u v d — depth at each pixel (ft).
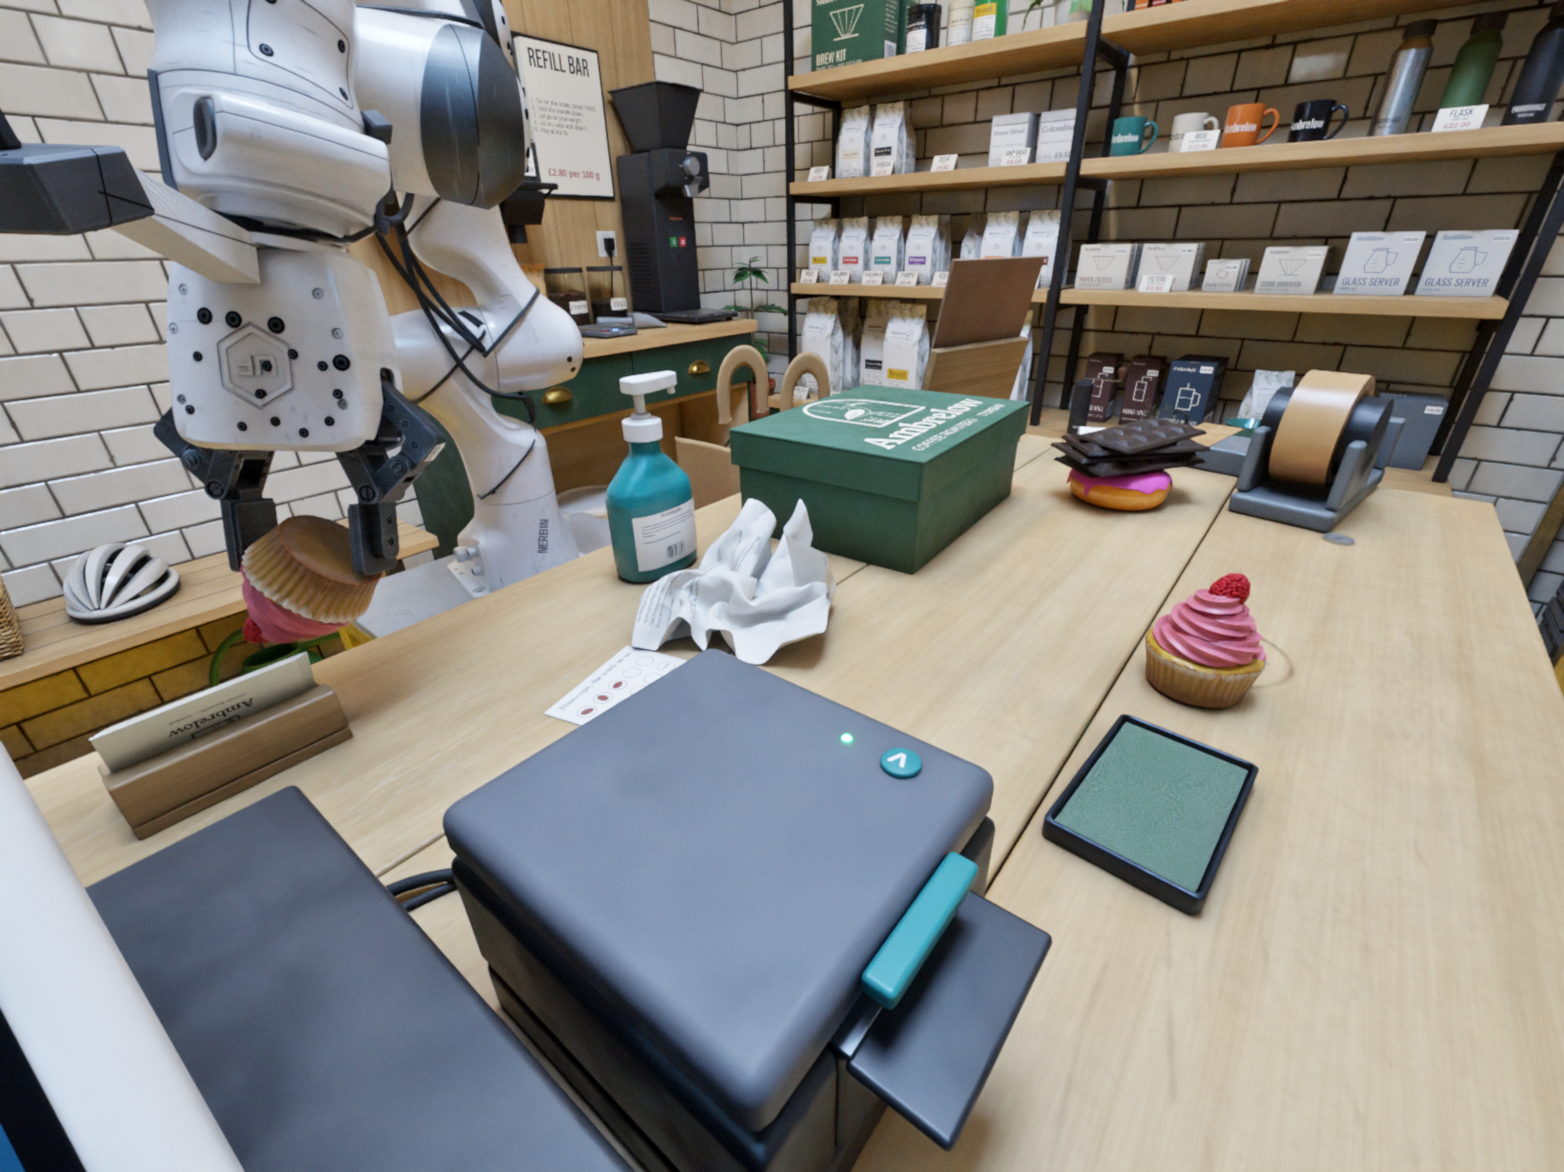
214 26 0.996
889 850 0.643
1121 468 2.239
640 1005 0.527
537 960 0.645
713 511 2.398
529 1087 0.470
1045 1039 0.803
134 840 1.098
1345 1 4.849
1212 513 2.305
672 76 8.124
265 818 0.696
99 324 4.994
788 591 1.661
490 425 2.855
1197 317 6.714
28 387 4.808
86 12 4.550
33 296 4.711
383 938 0.573
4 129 0.759
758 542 1.808
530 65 6.726
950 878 0.626
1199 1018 0.822
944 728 1.316
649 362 7.253
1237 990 0.852
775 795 0.709
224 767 1.160
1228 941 0.911
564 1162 0.431
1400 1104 0.738
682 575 1.738
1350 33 5.396
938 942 0.649
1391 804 1.124
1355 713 1.337
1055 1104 0.743
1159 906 0.960
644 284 8.102
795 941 0.561
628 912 0.588
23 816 0.253
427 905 0.981
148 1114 0.225
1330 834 1.070
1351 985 0.855
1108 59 5.976
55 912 0.241
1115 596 1.786
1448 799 1.131
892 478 1.812
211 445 1.156
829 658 1.543
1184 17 5.184
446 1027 0.507
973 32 6.316
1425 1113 0.730
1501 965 0.875
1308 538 2.104
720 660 0.940
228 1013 0.519
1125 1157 0.699
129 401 5.231
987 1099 0.748
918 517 1.841
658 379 1.759
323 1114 0.457
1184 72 6.096
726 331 7.923
